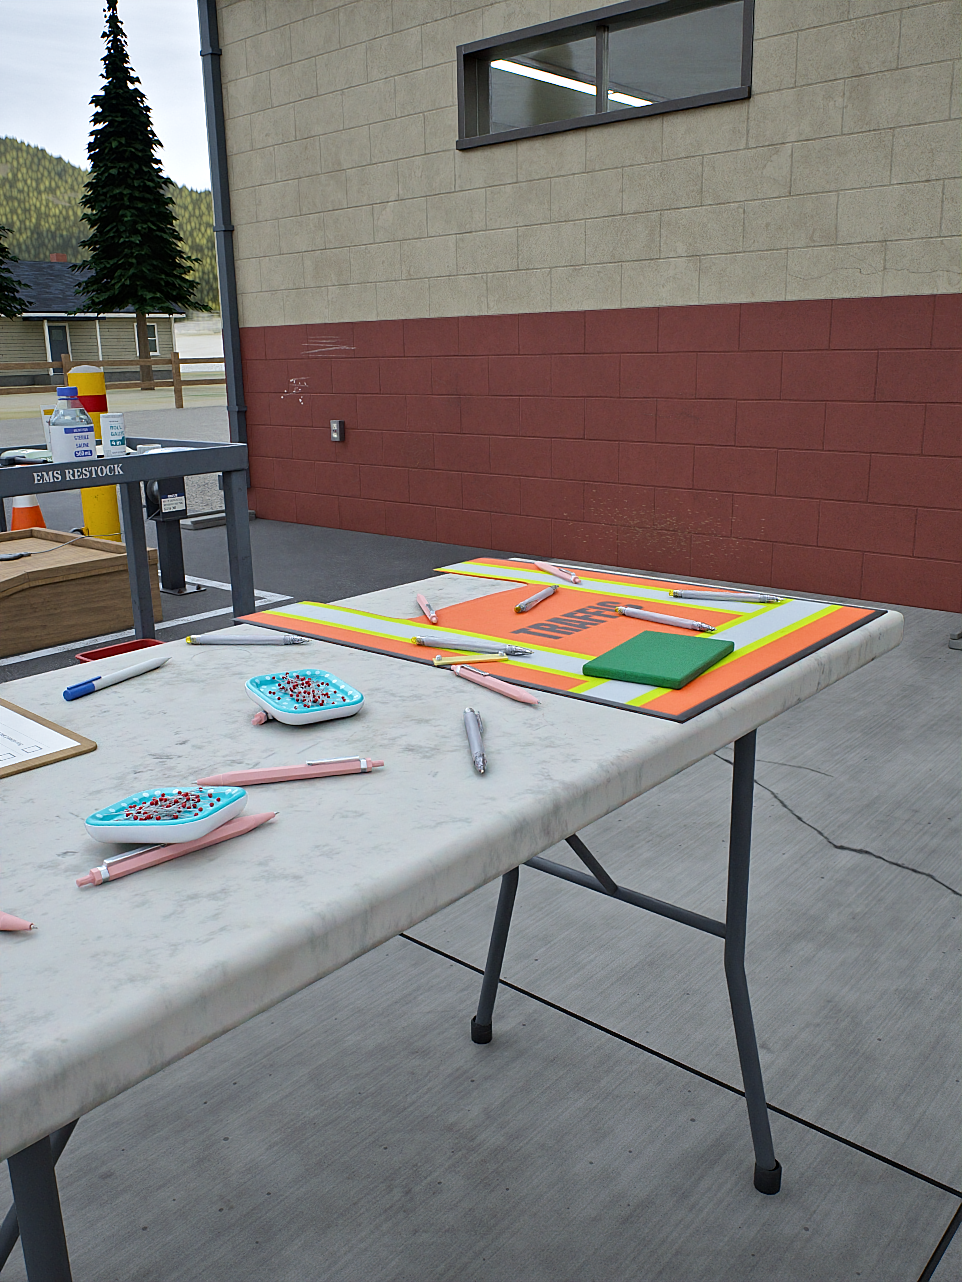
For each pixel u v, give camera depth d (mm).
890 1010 1727
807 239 4315
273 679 952
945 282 4007
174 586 4941
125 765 832
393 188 5710
